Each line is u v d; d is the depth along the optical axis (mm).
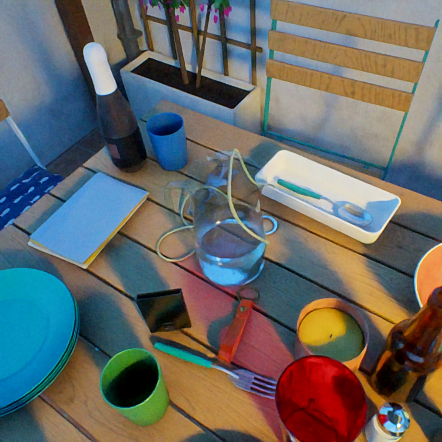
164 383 544
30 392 573
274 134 1360
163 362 618
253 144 902
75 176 877
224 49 1755
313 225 755
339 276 687
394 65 1036
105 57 704
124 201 794
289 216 772
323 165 791
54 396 600
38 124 1897
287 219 769
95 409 585
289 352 615
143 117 986
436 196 1691
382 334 623
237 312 649
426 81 1406
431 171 1626
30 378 583
